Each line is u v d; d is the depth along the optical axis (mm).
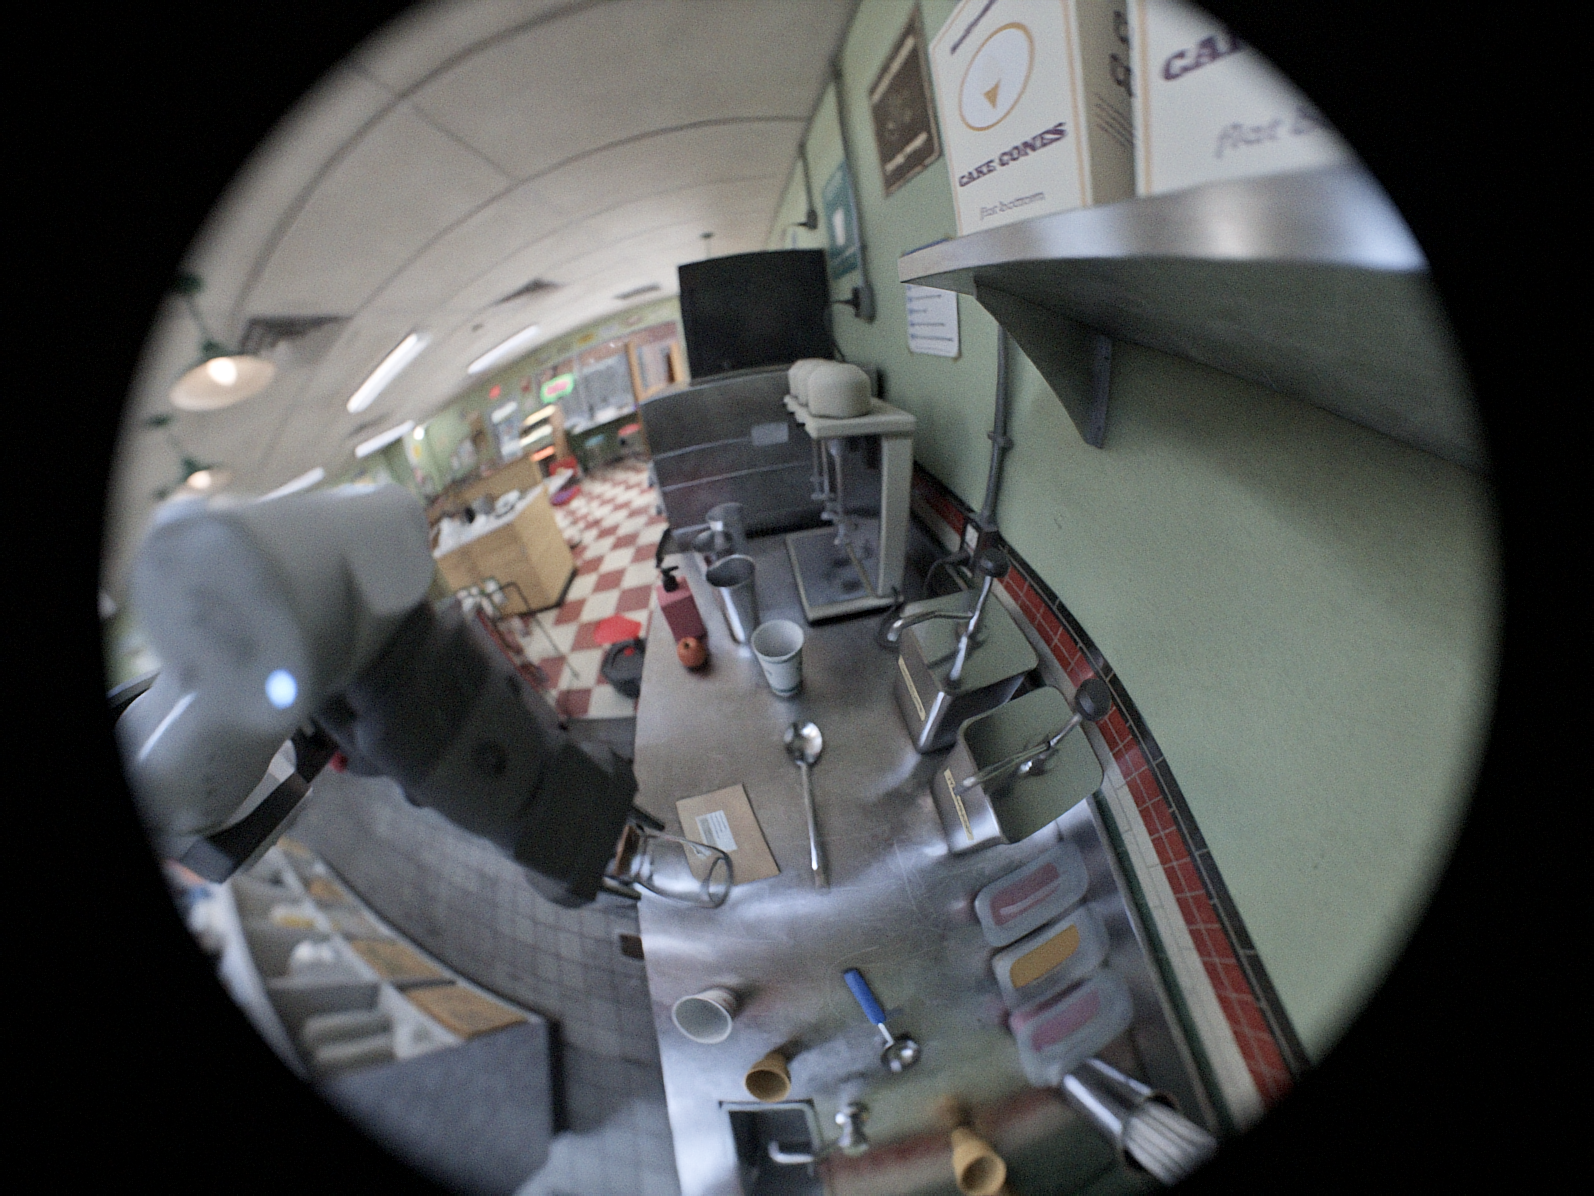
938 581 810
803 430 934
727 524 857
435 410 2644
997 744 327
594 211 696
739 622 721
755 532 1119
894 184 340
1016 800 268
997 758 313
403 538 64
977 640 436
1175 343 89
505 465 1872
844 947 281
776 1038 144
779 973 246
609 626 1564
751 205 1164
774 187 941
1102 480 294
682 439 882
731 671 715
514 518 1749
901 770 517
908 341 670
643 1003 421
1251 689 89
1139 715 251
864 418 528
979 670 410
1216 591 142
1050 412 349
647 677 711
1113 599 311
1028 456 432
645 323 3806
